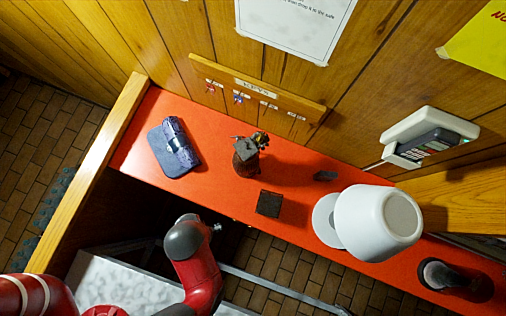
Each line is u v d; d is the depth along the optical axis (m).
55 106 1.904
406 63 0.426
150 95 0.993
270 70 0.599
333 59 0.484
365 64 0.465
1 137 1.852
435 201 0.707
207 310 0.536
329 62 0.496
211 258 0.605
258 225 0.923
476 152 0.583
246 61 0.603
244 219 0.925
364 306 1.738
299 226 0.927
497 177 0.545
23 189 1.795
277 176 0.955
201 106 0.992
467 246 0.704
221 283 0.600
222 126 0.981
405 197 0.607
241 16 0.470
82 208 0.882
